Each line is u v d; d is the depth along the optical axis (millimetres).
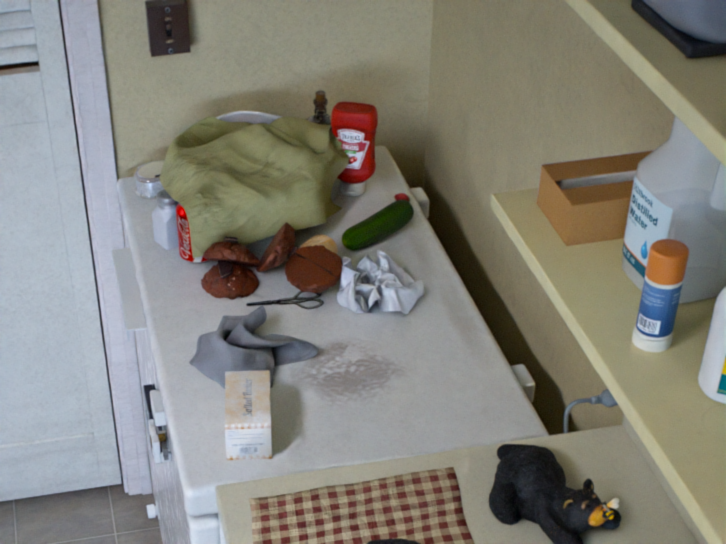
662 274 1239
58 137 2549
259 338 2054
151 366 2302
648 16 1149
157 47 2417
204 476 1870
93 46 2413
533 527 1688
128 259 2353
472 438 1906
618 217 1434
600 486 1741
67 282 2769
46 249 2711
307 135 2403
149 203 2467
